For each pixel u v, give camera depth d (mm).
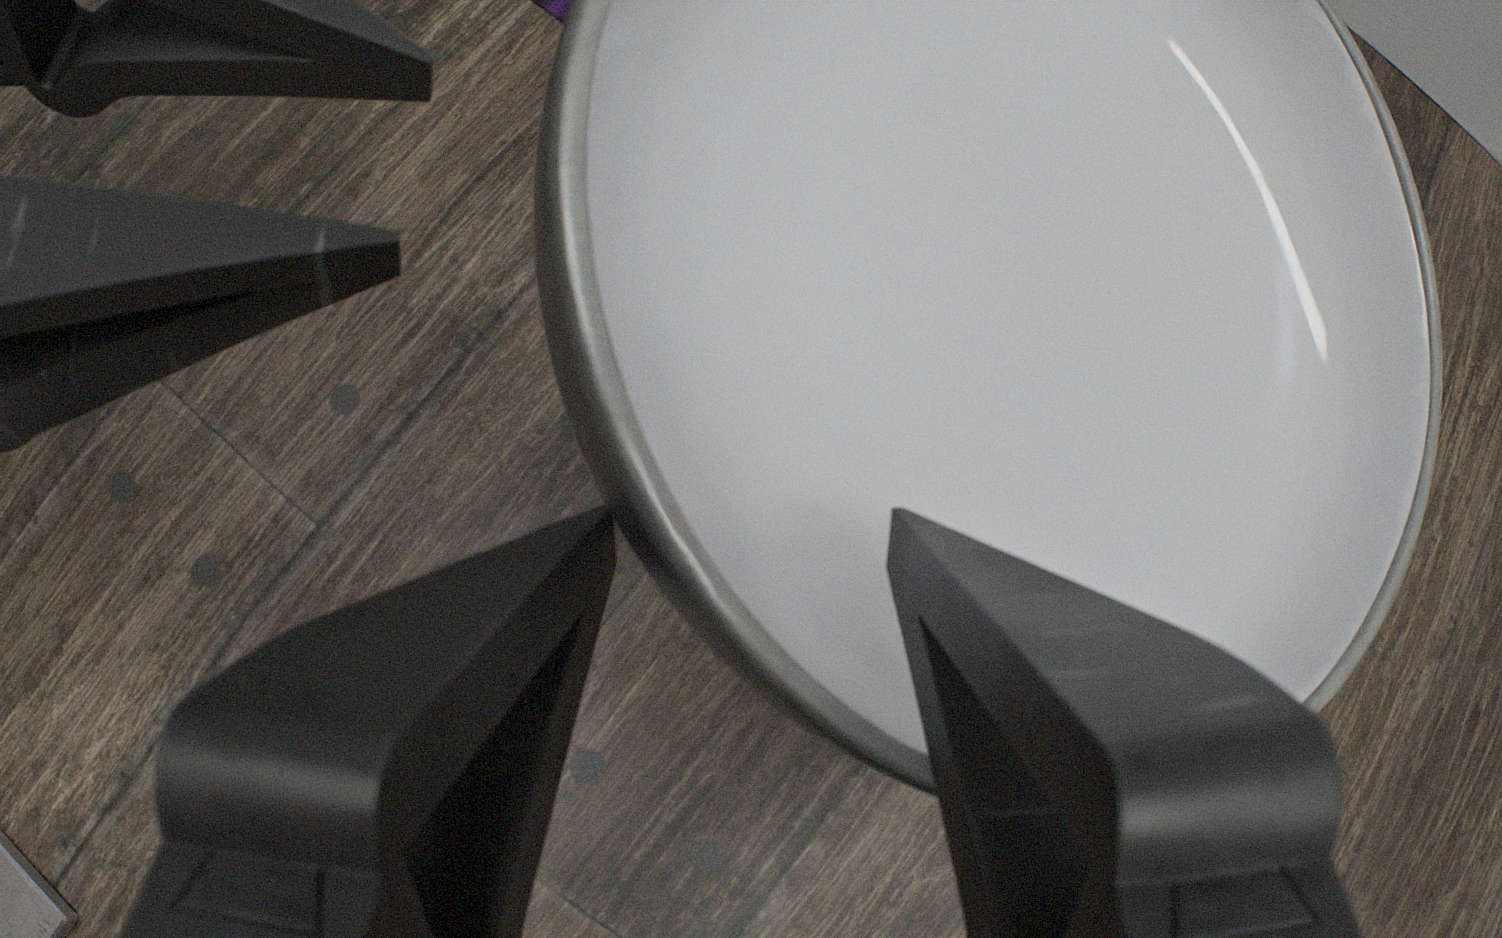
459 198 405
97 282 105
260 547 360
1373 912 363
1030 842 106
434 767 81
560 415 385
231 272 117
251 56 138
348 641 90
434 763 81
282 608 356
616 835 348
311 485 369
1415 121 480
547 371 389
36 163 391
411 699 80
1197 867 69
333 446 373
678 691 363
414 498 372
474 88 419
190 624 350
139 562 353
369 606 99
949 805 115
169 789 70
